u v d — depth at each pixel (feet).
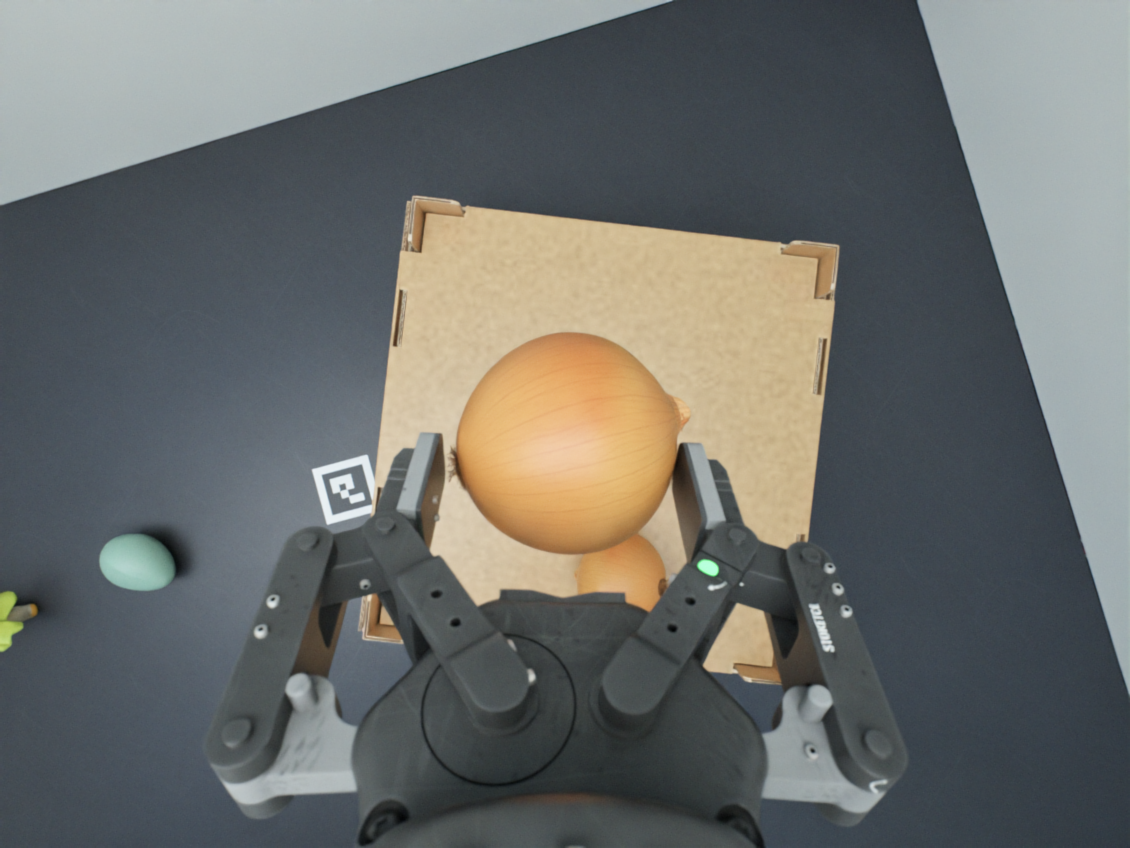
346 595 0.523
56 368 2.325
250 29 1.852
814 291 1.822
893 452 2.355
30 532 2.326
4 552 2.325
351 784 0.393
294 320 2.333
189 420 2.330
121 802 2.332
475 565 1.792
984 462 2.358
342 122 2.333
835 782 0.394
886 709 0.410
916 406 2.355
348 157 2.333
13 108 1.874
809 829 2.356
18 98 1.841
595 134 2.341
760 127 2.347
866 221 2.352
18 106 1.872
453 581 0.455
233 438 2.332
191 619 2.332
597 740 0.386
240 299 2.331
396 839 0.293
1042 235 2.120
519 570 1.793
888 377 2.354
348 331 2.335
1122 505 2.133
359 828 0.348
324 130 2.332
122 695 2.331
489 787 0.360
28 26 1.614
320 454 2.335
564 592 1.795
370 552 0.505
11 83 1.779
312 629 0.450
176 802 2.333
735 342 1.798
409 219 1.813
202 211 2.329
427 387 1.790
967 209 2.355
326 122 2.332
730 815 0.361
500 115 2.338
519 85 2.338
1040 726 2.363
